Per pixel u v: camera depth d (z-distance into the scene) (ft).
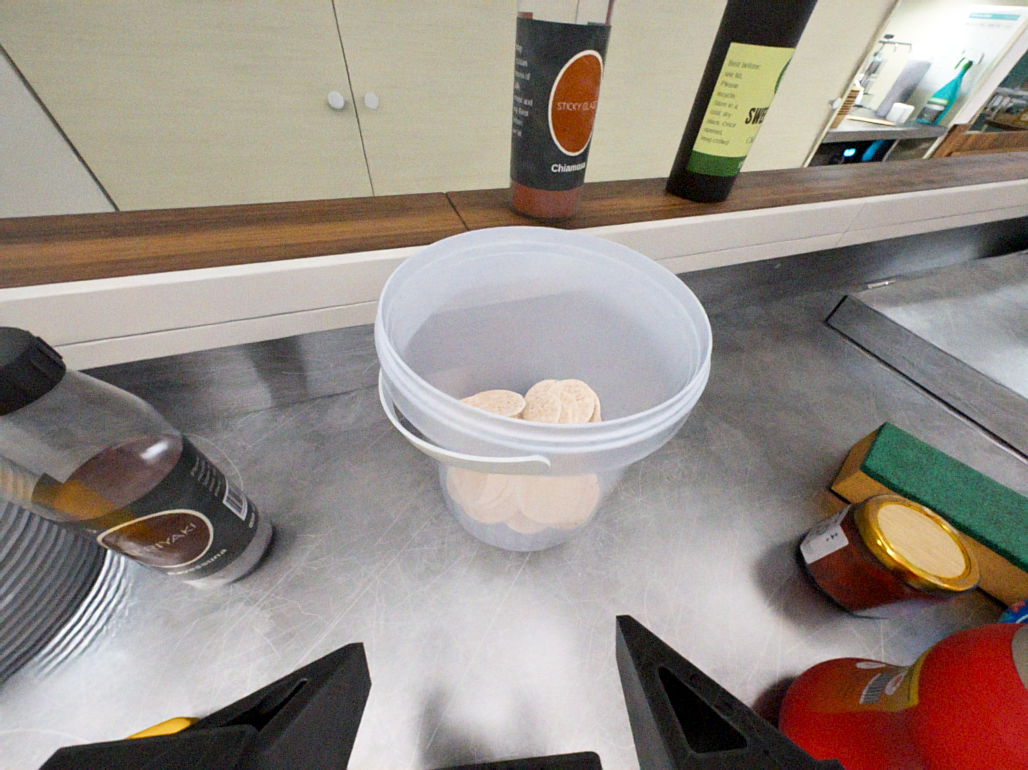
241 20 2.600
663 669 0.301
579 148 1.055
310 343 1.131
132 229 0.975
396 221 1.120
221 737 0.196
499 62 3.283
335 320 1.051
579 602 0.910
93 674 0.761
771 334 1.743
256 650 0.804
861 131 5.349
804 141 5.131
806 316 1.884
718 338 1.693
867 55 4.566
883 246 1.955
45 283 0.801
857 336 1.728
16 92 2.478
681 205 1.378
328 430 1.203
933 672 0.514
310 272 0.934
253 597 0.871
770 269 1.732
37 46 2.384
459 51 3.133
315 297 0.984
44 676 0.755
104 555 0.911
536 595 0.914
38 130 2.621
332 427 1.212
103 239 0.931
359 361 1.245
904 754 0.535
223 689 0.758
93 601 0.846
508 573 0.944
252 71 2.785
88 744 0.198
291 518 1.002
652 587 0.945
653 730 0.267
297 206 1.143
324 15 2.721
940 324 1.590
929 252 2.190
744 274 1.686
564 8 3.189
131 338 0.892
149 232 0.971
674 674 0.293
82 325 0.837
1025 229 2.451
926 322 1.594
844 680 0.692
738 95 1.171
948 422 1.425
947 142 6.175
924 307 1.680
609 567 0.971
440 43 3.055
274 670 0.783
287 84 2.899
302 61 2.842
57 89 2.527
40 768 0.189
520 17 0.894
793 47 1.108
